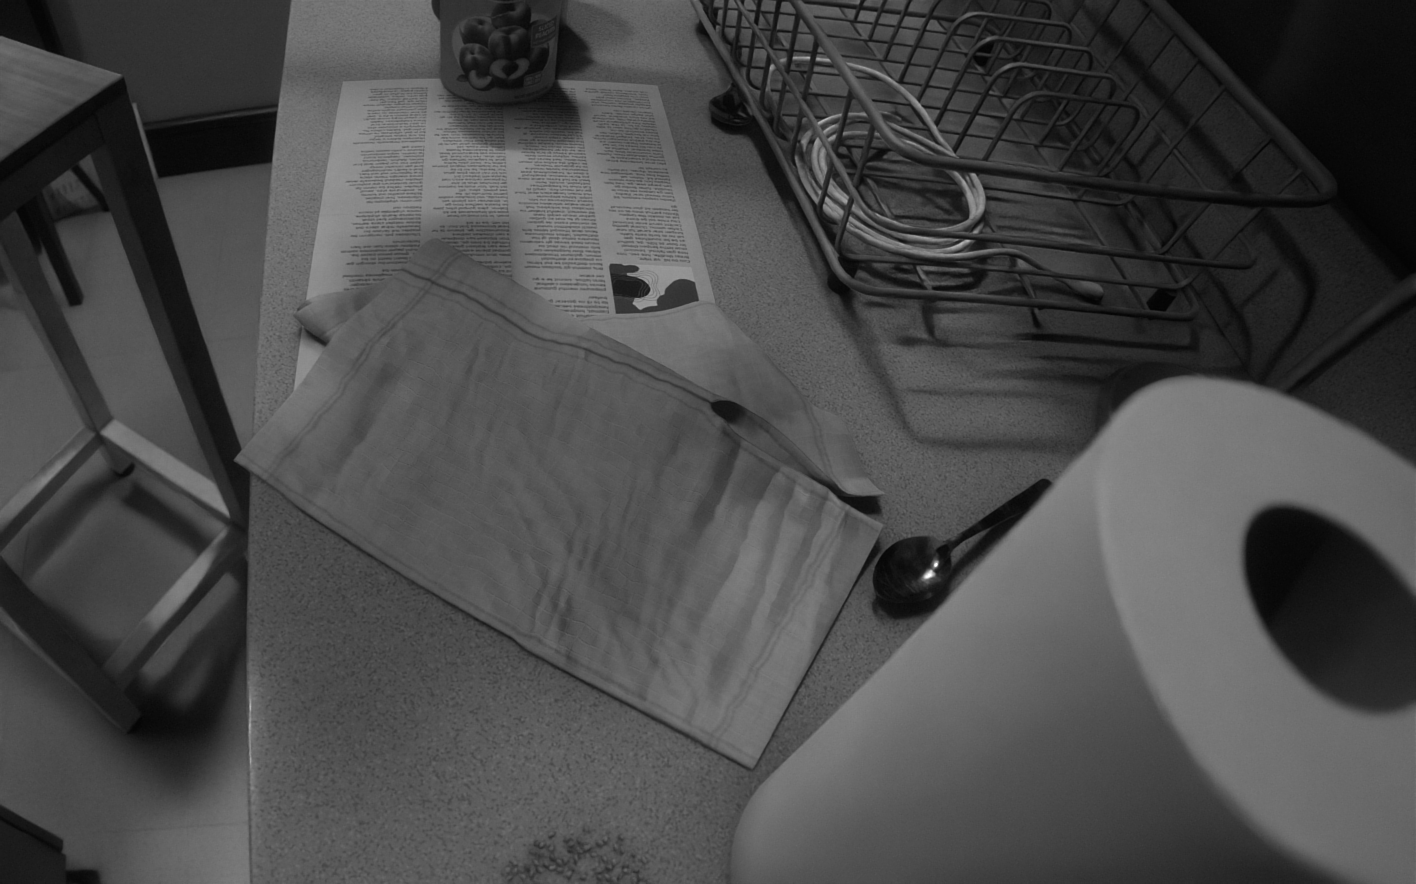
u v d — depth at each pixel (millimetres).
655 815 330
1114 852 129
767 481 382
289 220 456
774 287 447
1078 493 132
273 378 408
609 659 353
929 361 432
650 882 318
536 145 490
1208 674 110
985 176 512
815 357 427
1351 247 382
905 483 398
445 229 455
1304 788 103
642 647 355
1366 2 382
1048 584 136
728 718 344
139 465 1328
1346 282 386
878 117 343
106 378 1540
